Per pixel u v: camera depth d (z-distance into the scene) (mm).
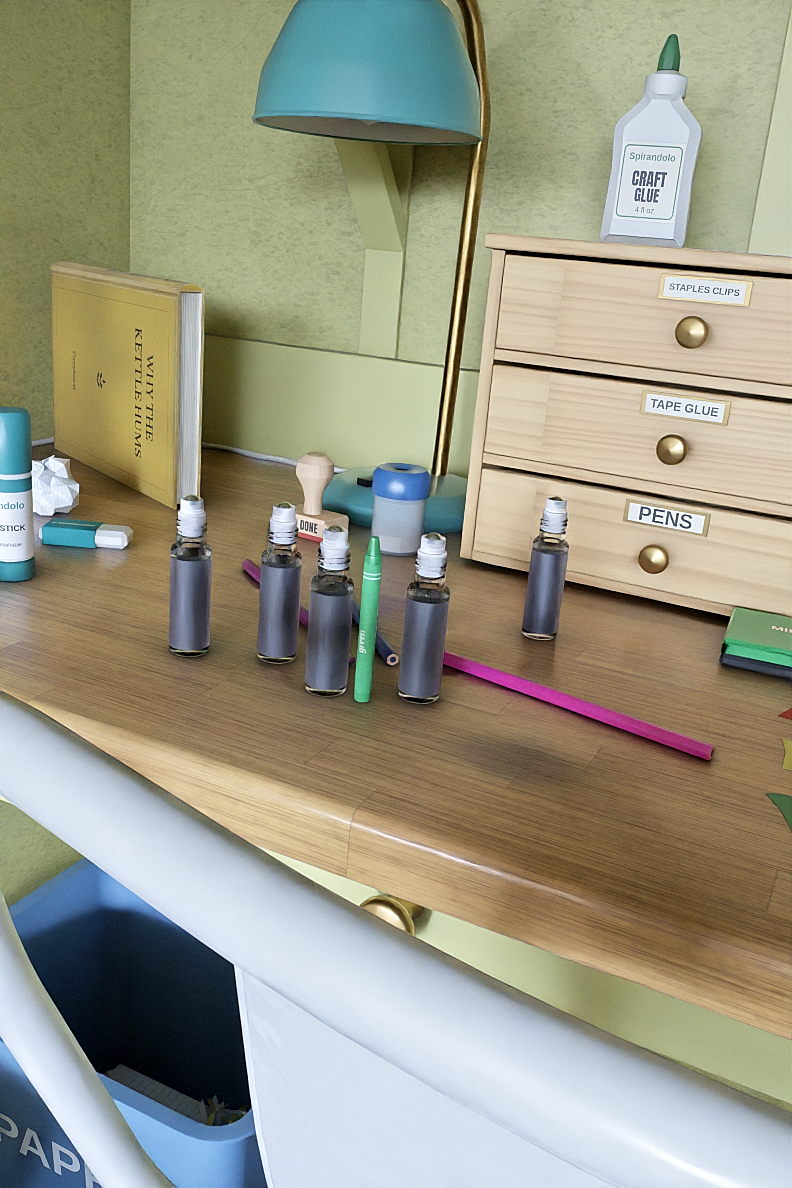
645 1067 176
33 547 621
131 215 1030
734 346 606
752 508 627
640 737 484
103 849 233
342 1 653
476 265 889
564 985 455
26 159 903
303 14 666
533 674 546
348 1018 196
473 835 392
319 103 654
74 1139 442
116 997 1169
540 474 794
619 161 720
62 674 498
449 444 864
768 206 774
